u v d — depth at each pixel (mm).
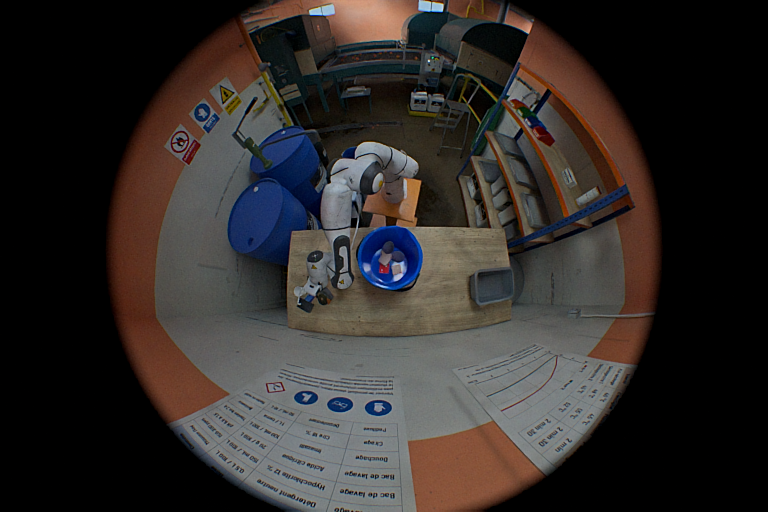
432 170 2092
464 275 901
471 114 2477
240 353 381
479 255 923
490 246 933
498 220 1366
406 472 75
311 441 128
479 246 935
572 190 517
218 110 449
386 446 139
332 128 2385
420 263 657
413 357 561
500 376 298
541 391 155
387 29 2169
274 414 169
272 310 1335
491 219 1369
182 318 382
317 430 162
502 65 984
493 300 750
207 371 184
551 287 900
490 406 195
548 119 579
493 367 360
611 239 293
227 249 899
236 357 342
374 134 2282
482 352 498
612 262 284
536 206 906
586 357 136
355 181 476
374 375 423
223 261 852
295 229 1022
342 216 506
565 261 758
